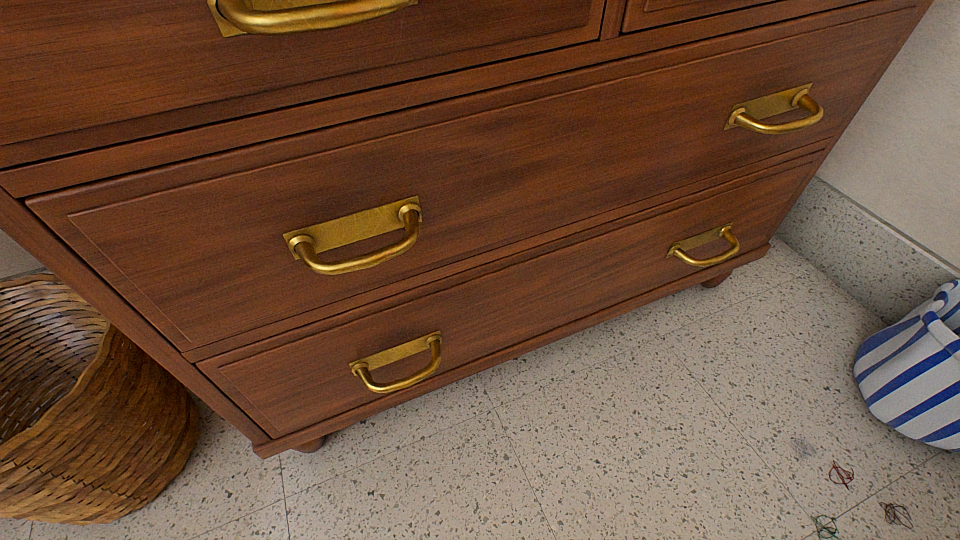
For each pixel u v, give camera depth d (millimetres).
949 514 606
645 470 651
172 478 647
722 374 749
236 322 390
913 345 616
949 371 581
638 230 556
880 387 665
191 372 418
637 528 602
